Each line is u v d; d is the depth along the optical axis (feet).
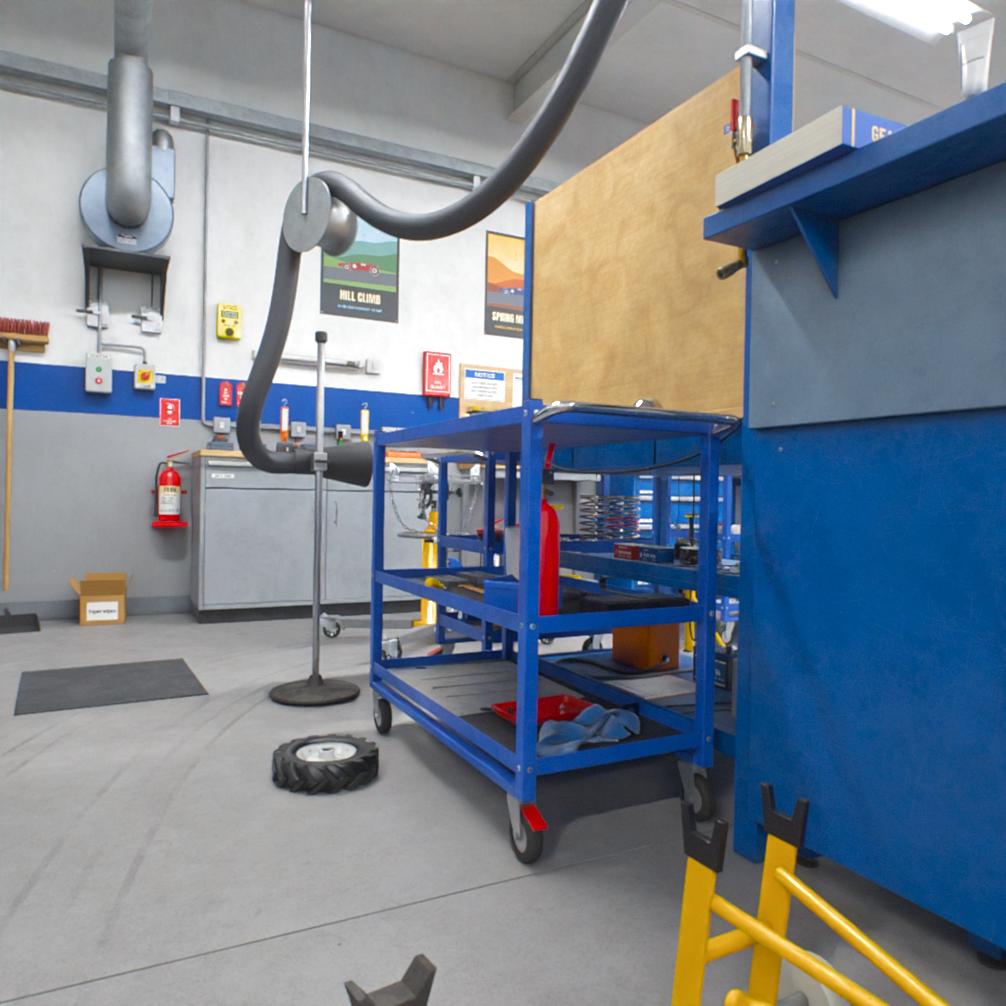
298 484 13.556
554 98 6.119
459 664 7.738
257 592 13.262
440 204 16.296
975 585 3.496
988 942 3.755
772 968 3.056
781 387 4.441
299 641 11.648
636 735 5.569
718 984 3.602
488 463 8.388
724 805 5.716
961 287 3.504
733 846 4.956
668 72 16.496
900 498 3.834
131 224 12.599
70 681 8.917
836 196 3.795
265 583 13.321
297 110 14.883
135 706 8.008
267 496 13.313
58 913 4.091
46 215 12.979
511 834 4.861
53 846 4.853
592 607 5.356
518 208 17.165
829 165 3.687
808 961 2.488
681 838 5.166
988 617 3.442
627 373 6.709
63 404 13.143
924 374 3.660
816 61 15.940
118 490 13.556
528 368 8.217
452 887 4.449
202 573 12.844
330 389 15.274
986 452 3.460
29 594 12.957
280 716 7.758
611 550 9.175
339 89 15.256
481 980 3.600
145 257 12.733
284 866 4.659
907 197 3.749
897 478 3.851
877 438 3.954
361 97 15.466
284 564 13.466
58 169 13.049
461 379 16.546
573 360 7.494
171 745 6.815
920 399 3.676
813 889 4.501
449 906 4.243
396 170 15.628
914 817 3.744
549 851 4.924
